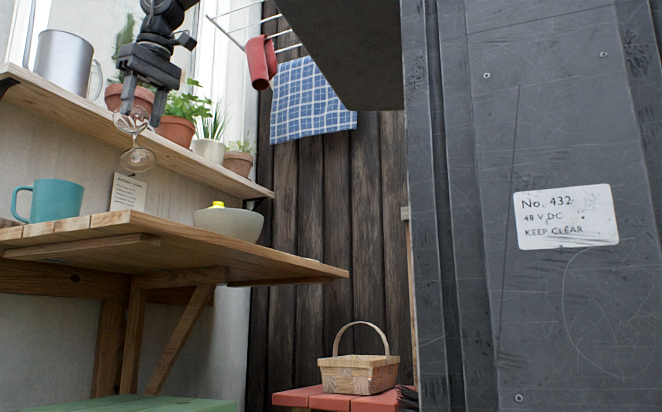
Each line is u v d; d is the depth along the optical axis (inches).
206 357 56.54
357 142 63.13
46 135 40.99
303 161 66.38
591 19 10.06
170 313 51.99
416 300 9.97
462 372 9.50
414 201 10.53
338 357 42.75
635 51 9.66
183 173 55.21
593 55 9.86
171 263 39.42
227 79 72.37
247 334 64.54
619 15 9.96
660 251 8.59
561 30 10.23
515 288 9.28
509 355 9.03
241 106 69.76
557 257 9.15
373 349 55.37
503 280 9.39
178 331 41.74
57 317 40.04
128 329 44.34
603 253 8.89
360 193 61.05
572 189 9.35
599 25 9.97
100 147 46.05
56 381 39.29
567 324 8.81
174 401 34.35
